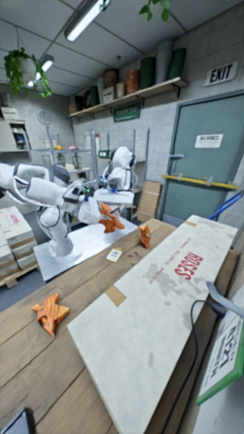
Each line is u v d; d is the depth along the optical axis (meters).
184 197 2.349
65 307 0.574
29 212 3.550
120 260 0.845
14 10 1.337
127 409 0.274
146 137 2.435
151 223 1.224
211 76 1.613
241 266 0.596
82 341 0.371
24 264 1.695
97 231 1.292
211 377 0.129
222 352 0.133
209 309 0.586
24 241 1.626
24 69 1.602
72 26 1.479
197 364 0.442
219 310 0.412
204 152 1.931
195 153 2.015
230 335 0.134
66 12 1.371
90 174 4.226
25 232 1.594
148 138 2.445
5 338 0.515
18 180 0.606
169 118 2.101
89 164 4.086
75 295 0.655
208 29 1.519
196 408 0.295
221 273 0.744
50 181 0.550
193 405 0.325
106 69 2.438
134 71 2.018
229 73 1.505
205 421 0.161
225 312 0.404
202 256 0.634
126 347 0.358
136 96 2.162
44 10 1.345
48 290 0.681
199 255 0.640
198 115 1.843
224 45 1.475
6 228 1.667
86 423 0.354
